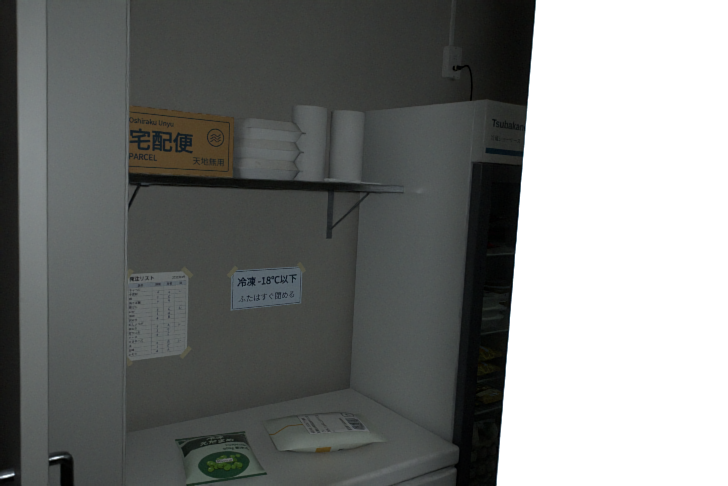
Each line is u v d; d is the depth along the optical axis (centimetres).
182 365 184.5
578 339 15.7
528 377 16.7
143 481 143.2
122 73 92.6
